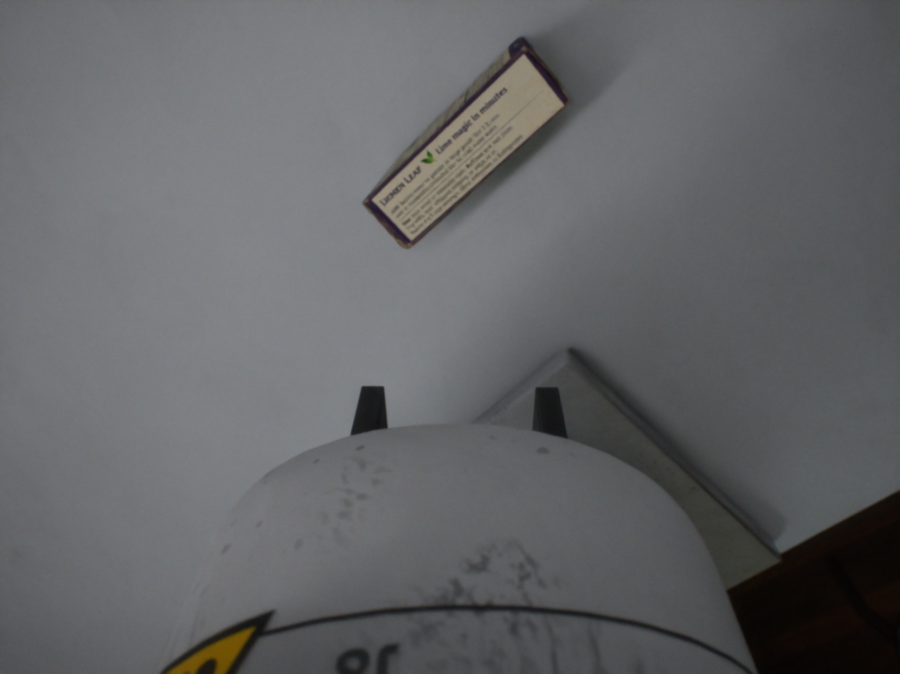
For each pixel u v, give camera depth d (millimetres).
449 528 71
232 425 409
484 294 349
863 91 286
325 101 311
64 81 319
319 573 68
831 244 318
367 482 78
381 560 68
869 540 1373
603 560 70
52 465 440
